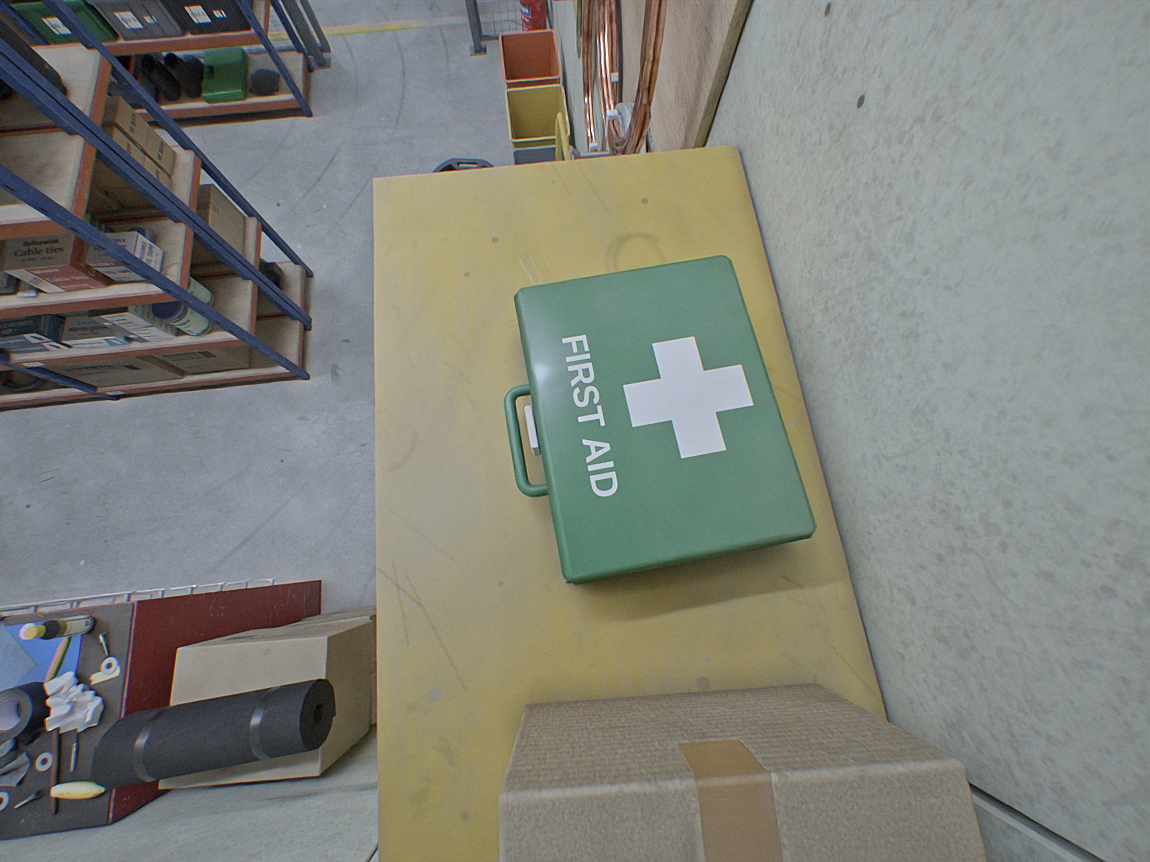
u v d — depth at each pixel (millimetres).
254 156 2775
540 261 493
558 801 237
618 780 246
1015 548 261
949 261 282
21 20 2228
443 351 466
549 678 389
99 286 1581
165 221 1662
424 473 434
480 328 473
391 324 474
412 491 429
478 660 392
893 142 314
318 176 2738
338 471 2278
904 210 312
